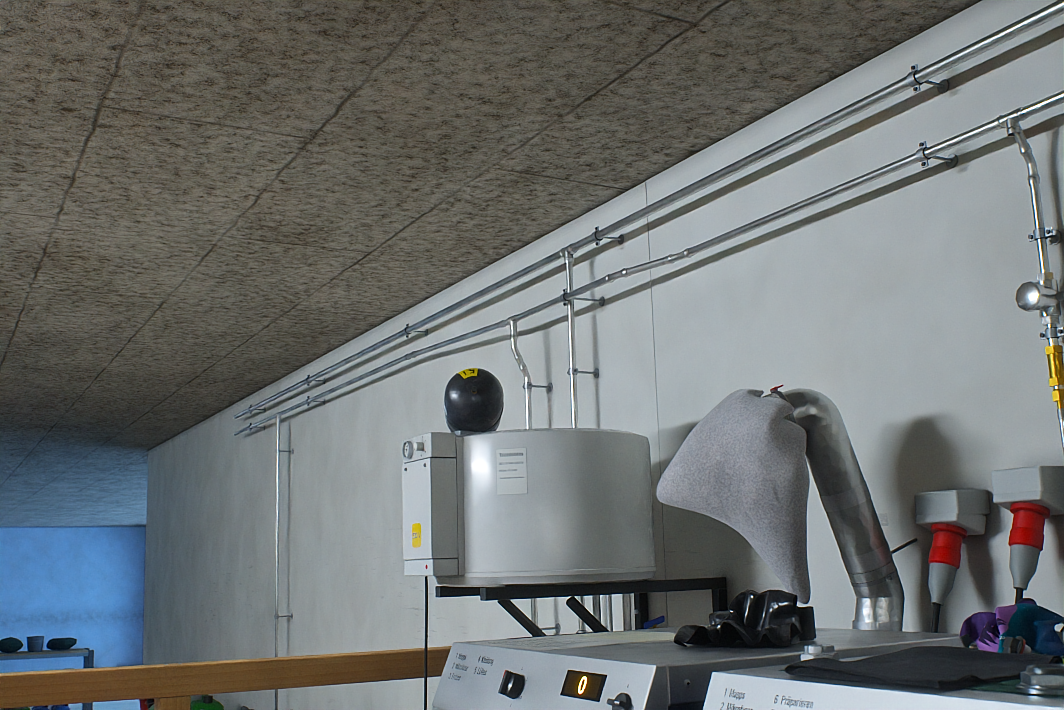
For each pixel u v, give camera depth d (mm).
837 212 2690
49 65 2512
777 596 1900
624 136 3069
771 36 2493
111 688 2435
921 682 1219
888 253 2536
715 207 3116
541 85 2721
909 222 2486
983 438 2273
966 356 2324
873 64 2612
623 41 2499
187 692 2513
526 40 2481
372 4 2297
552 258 3709
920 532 2401
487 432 2743
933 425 2390
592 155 3208
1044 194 2179
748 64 2634
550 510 2651
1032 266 2194
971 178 2340
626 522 2727
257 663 2602
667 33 2466
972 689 1203
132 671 2463
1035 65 2213
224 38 2420
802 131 2665
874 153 2593
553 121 2949
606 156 3219
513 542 2647
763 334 2902
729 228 3055
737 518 2237
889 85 2427
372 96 2753
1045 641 1508
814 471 2314
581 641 2102
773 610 1891
